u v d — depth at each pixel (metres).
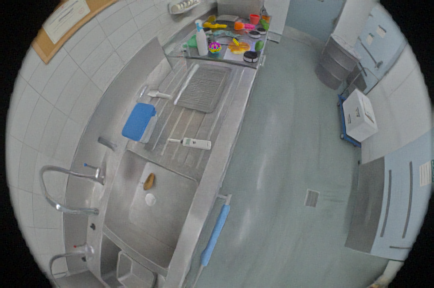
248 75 0.699
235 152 1.480
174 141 0.586
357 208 1.063
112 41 0.378
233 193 1.351
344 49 0.985
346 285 0.636
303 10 1.394
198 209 0.504
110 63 0.444
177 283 0.389
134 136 0.513
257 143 1.499
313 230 1.142
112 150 0.588
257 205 1.298
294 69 1.874
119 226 0.563
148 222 0.702
